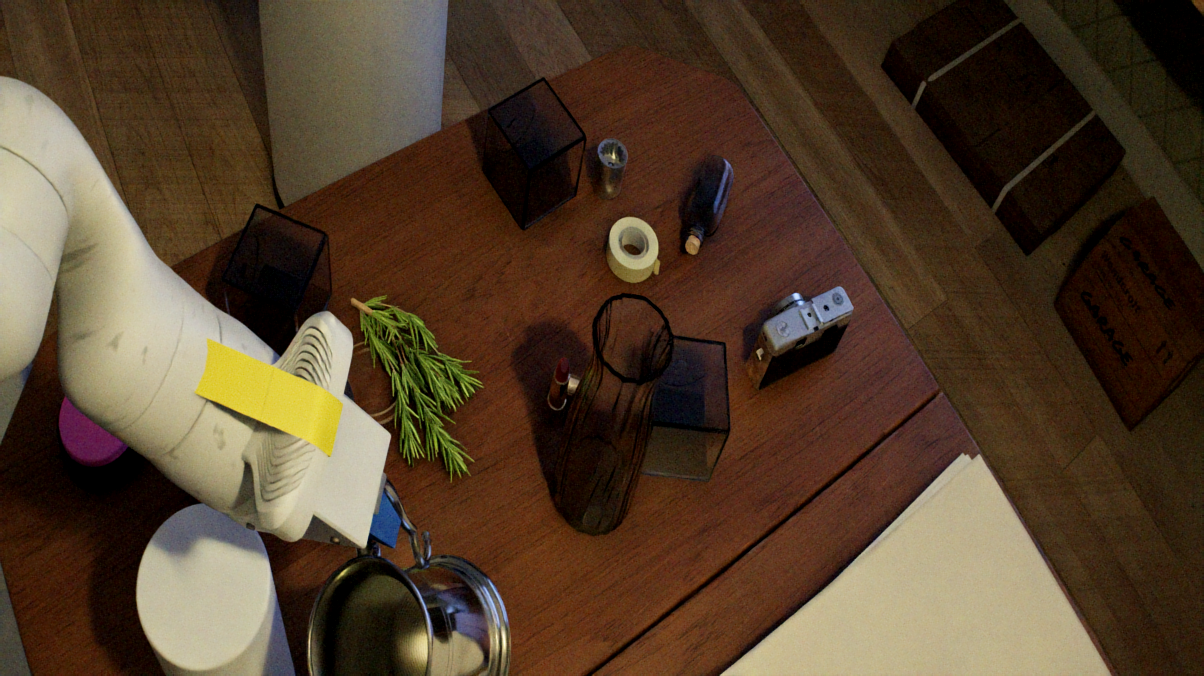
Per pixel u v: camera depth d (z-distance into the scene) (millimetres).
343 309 998
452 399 979
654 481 983
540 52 2260
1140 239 2072
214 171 1950
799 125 2322
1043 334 2201
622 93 1200
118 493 867
